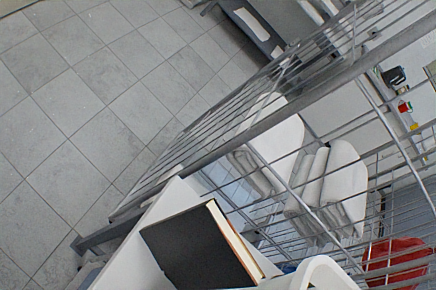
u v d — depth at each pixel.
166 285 0.555
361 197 0.990
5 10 1.381
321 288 0.500
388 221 3.231
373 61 0.470
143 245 0.563
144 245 0.565
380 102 2.490
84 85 1.661
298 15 2.858
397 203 3.321
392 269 0.763
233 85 2.542
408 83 2.722
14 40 1.449
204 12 2.659
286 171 0.980
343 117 2.757
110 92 1.760
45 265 1.152
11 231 1.113
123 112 1.765
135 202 1.112
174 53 2.253
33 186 1.266
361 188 1.018
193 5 2.555
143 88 1.932
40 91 1.465
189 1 2.544
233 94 1.472
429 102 2.710
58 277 1.166
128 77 1.890
